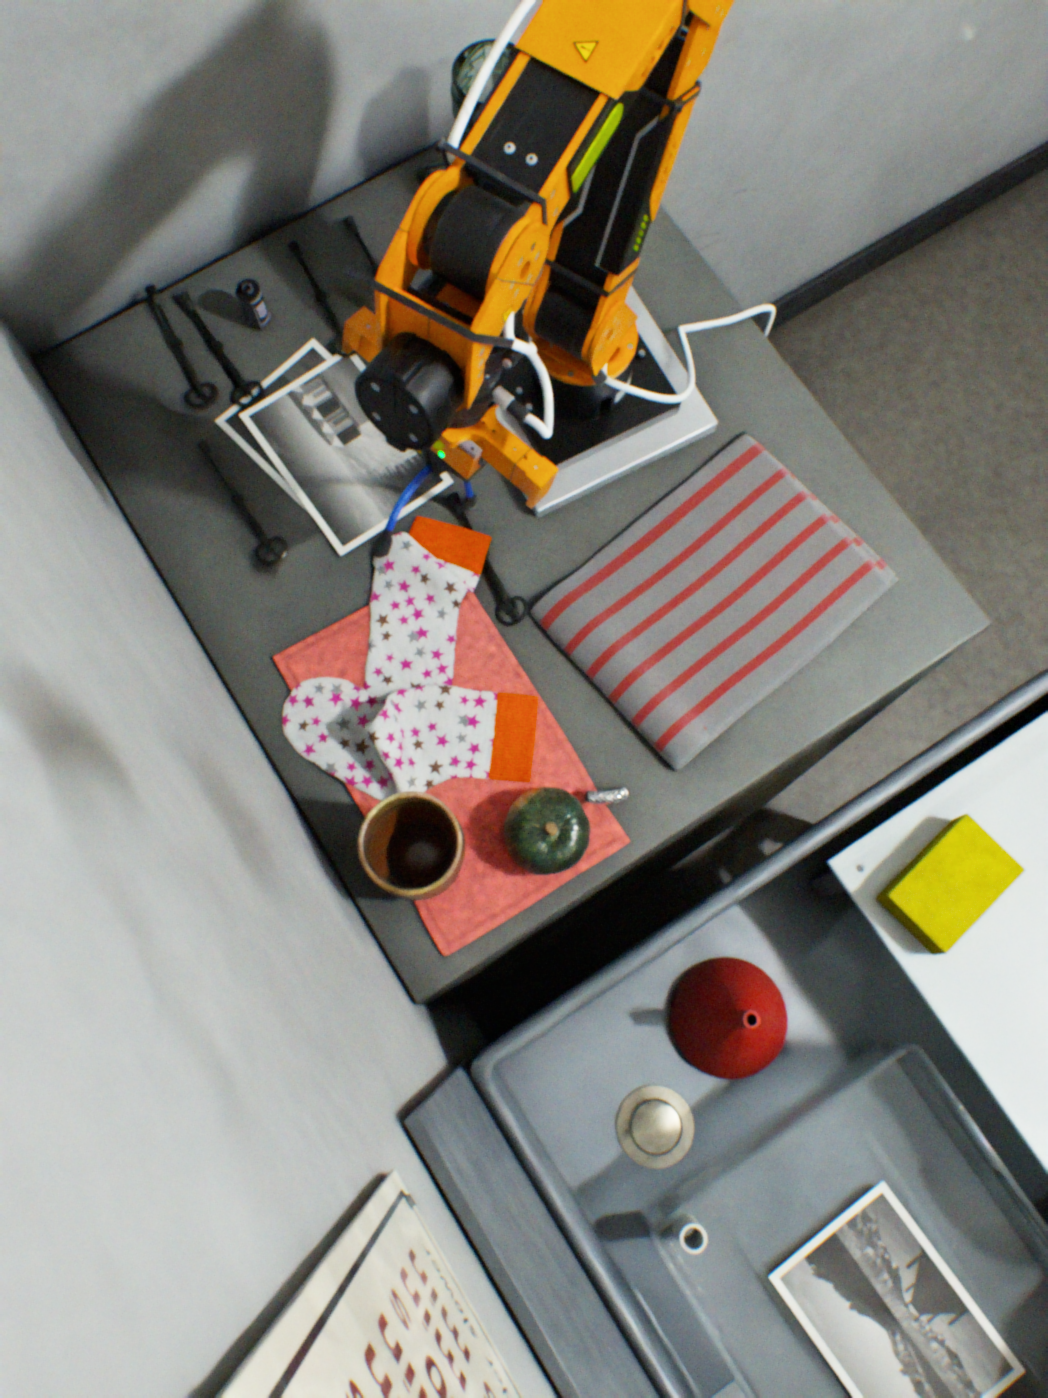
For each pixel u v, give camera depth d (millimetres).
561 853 905
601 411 1030
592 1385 543
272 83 991
